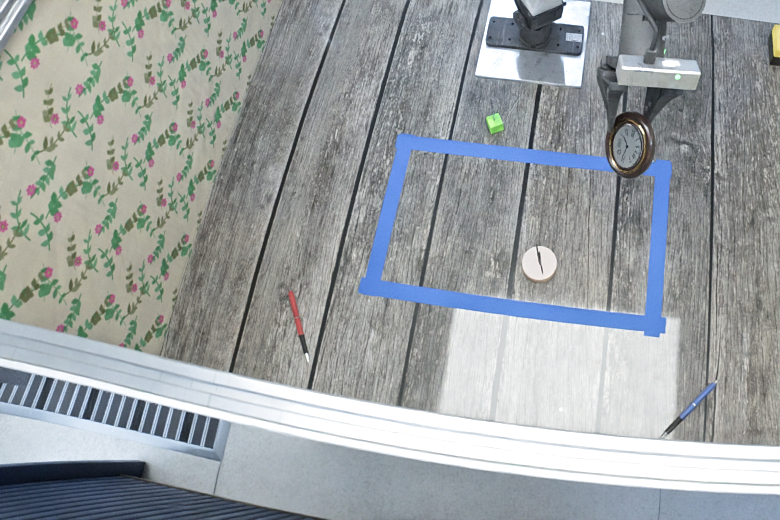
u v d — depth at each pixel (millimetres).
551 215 1171
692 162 1235
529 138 1244
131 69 888
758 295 1115
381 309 1072
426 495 1549
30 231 708
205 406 443
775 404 1024
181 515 1126
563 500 1563
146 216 955
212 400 445
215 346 1018
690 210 1188
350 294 1081
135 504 1128
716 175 1224
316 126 1233
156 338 993
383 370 1023
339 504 1521
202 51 1082
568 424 998
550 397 1018
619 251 1145
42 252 730
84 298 813
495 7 1379
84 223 808
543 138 1245
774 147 1258
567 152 1233
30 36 684
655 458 452
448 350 1046
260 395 456
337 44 1327
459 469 1588
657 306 1099
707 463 451
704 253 1149
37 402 1564
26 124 691
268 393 451
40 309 729
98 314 843
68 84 758
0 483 1070
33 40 690
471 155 1220
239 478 1528
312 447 1586
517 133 1247
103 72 825
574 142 1244
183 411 1594
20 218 691
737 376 1045
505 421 996
